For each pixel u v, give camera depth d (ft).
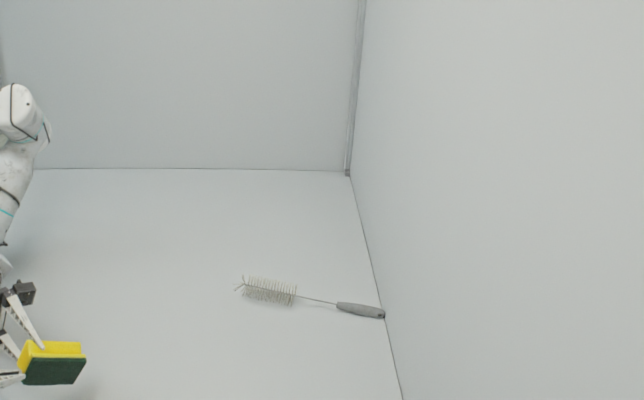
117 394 2.239
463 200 1.622
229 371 2.471
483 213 1.442
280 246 3.589
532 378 1.068
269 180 4.595
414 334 2.215
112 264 3.232
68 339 2.535
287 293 2.956
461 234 1.636
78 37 3.790
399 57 2.599
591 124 0.854
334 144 4.686
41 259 3.199
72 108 4.220
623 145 0.749
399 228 2.597
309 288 3.162
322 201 4.273
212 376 2.428
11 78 3.927
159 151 4.603
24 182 2.496
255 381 2.424
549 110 1.026
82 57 3.916
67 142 4.442
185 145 4.585
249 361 2.549
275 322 2.846
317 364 2.563
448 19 1.733
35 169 4.587
